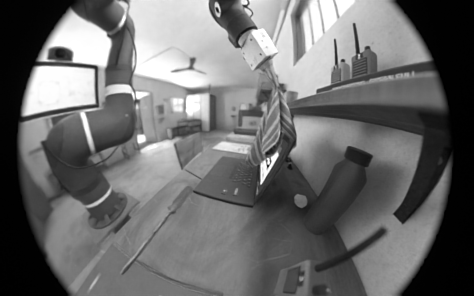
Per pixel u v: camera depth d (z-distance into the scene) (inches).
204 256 5.69
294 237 7.11
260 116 71.75
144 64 54.28
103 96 40.27
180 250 5.73
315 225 6.63
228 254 6.09
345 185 4.60
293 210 10.47
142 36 24.00
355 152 4.17
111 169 51.10
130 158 74.86
